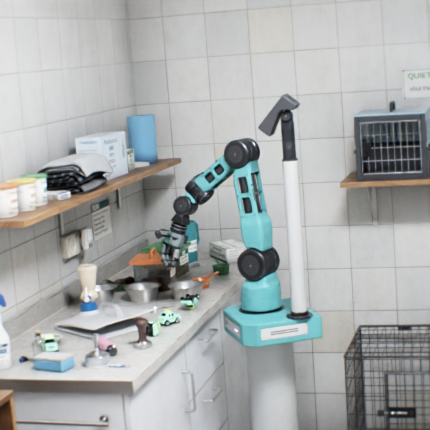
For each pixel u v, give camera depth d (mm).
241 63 4816
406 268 4779
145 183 5034
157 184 5020
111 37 4687
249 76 4817
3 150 3642
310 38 4715
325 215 4835
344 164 4772
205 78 4872
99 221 4482
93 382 3096
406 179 4388
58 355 3233
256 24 4767
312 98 4759
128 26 4905
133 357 3309
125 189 4807
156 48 4908
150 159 4615
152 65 4927
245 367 4450
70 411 3146
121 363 3253
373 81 4675
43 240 3939
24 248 3781
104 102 4584
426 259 4748
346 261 4846
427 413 4867
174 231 3844
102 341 3396
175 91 4919
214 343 3998
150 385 3277
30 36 3875
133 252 4824
